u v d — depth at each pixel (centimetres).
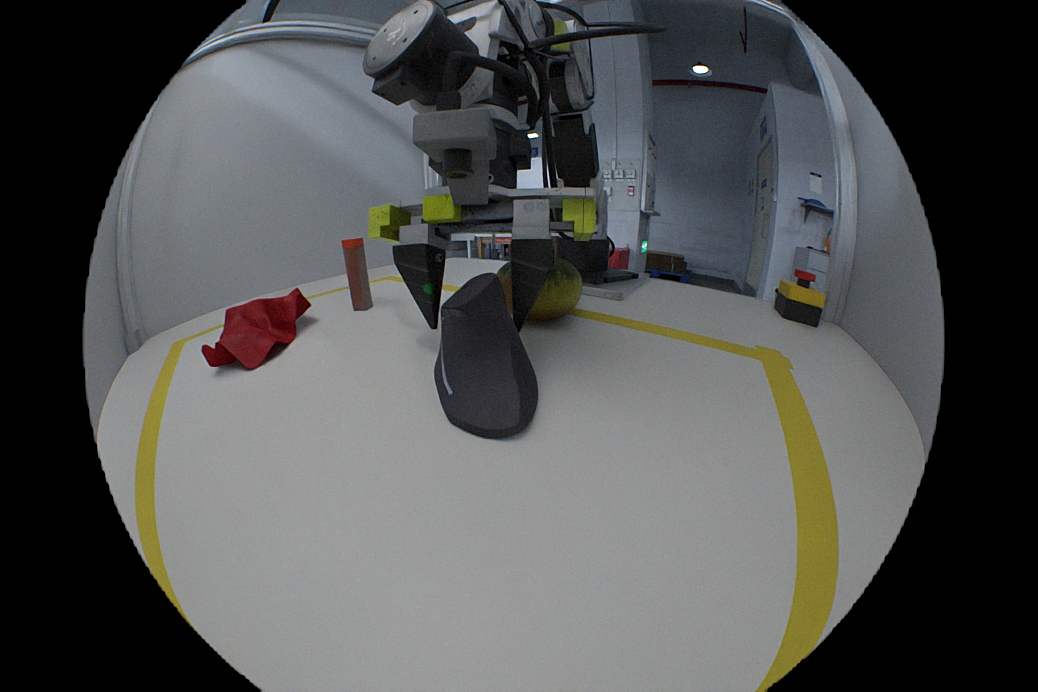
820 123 118.6
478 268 65.2
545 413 15.6
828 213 154.7
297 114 42.9
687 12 197.2
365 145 60.5
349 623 5.2
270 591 5.2
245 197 41.1
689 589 6.2
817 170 147.5
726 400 15.8
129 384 13.1
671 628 5.1
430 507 9.9
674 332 26.9
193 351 22.7
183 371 18.0
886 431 8.4
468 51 11.0
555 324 29.1
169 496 6.2
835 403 13.3
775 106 146.8
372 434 13.7
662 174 436.7
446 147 11.4
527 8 12.0
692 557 7.3
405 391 17.6
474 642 5.3
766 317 32.6
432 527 9.1
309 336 26.7
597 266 47.7
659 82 349.0
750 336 25.9
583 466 11.9
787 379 17.3
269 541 7.0
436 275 19.1
